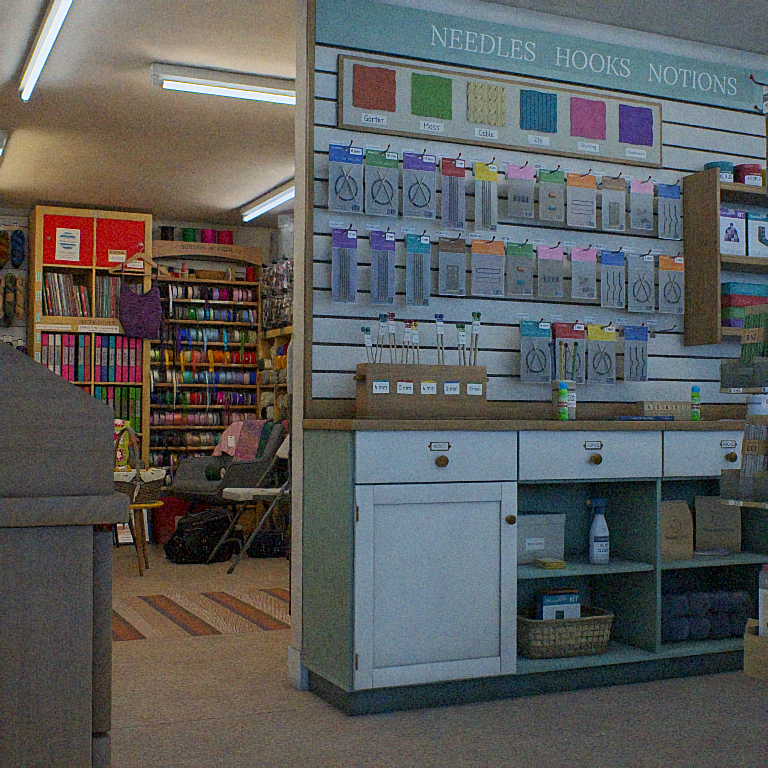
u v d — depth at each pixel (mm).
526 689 3442
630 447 3554
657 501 3617
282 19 4024
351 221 3588
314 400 3519
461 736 2995
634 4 3851
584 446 3478
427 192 3606
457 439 3293
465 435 3305
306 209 3530
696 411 3764
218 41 4263
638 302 3963
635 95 4072
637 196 3964
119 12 3954
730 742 2938
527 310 3856
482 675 3311
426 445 3250
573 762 2768
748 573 3993
